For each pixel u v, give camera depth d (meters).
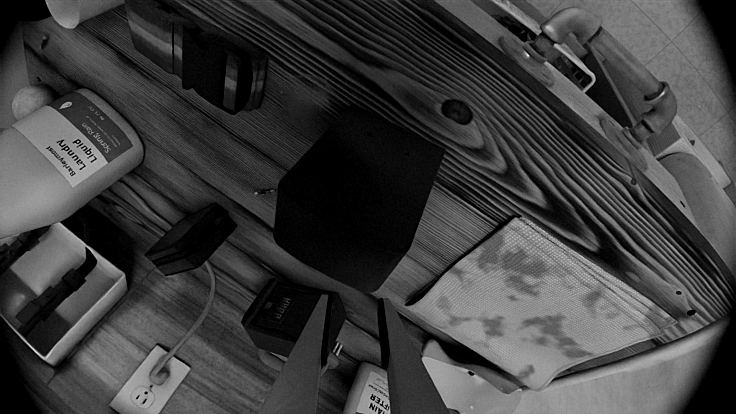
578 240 0.272
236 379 0.566
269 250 0.463
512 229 0.284
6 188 0.295
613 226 0.252
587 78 0.680
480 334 0.373
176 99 0.348
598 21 0.255
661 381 0.755
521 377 0.384
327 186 0.202
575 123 0.226
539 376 0.377
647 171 0.310
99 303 0.476
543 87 0.237
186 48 0.262
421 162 0.246
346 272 0.213
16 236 0.506
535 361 0.375
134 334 0.530
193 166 0.409
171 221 0.522
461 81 0.231
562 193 0.253
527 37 0.818
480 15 0.329
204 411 0.515
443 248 0.336
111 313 0.531
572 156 0.233
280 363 0.522
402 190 0.220
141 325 0.543
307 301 0.462
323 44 0.252
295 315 0.447
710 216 0.379
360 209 0.198
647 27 0.810
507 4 0.754
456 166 0.274
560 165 0.240
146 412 0.471
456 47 0.219
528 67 0.279
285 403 0.091
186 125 0.367
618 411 0.785
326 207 0.191
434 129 0.261
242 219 0.440
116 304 0.541
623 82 0.749
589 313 0.306
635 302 0.280
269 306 0.468
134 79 0.354
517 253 0.296
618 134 0.305
